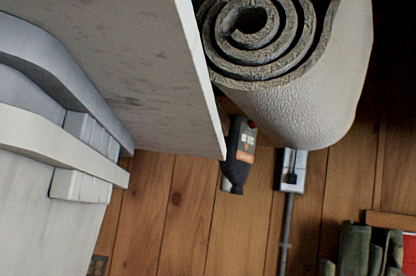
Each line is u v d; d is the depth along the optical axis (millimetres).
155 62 274
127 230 1810
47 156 267
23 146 238
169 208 1795
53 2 210
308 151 1712
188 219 1773
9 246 295
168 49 249
